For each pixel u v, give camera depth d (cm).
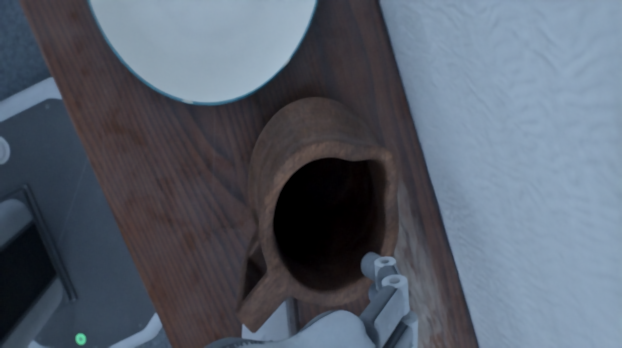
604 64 20.2
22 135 108.8
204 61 51.8
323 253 50.1
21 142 109.1
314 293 40.8
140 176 55.0
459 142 43.1
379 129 56.2
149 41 50.5
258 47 51.7
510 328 46.8
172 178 55.4
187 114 54.1
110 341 119.7
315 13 53.2
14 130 108.5
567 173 26.2
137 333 119.9
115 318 118.7
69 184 111.7
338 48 54.1
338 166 55.5
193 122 54.4
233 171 55.8
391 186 38.7
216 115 54.4
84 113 53.3
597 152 22.8
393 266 27.5
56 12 51.1
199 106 54.1
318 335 21.3
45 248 112.0
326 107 45.6
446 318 61.4
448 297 60.9
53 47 51.7
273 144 43.9
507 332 48.3
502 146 33.8
